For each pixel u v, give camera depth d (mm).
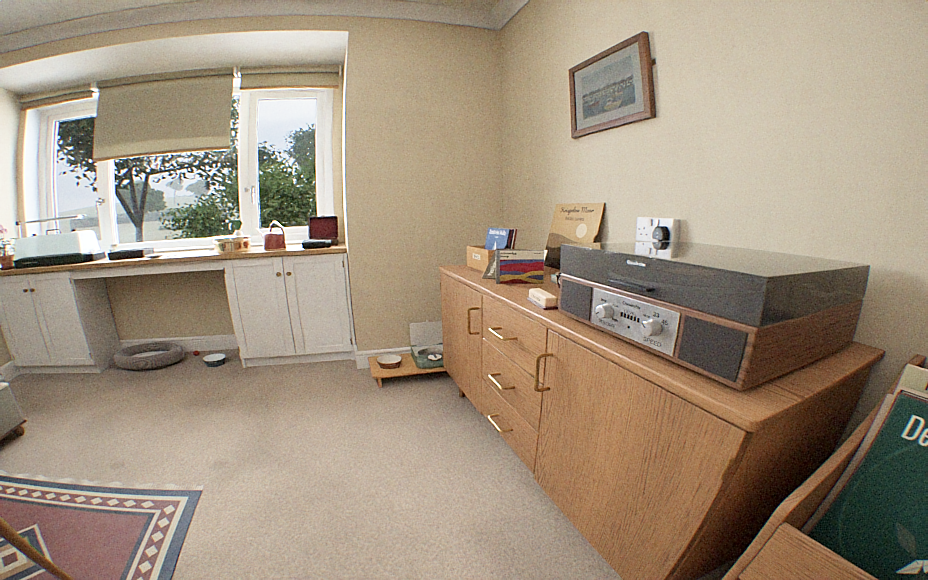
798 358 435
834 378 417
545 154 1605
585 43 1206
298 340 2022
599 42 1136
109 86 1603
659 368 517
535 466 895
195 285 2111
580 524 694
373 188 1857
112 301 1945
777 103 639
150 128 1777
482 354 1206
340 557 748
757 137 711
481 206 2048
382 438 1351
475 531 870
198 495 908
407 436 1371
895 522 235
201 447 1177
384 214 1903
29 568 415
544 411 840
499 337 963
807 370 457
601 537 619
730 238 832
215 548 707
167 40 1359
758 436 377
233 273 1841
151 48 1396
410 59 1747
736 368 405
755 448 384
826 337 457
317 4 1489
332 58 1960
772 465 426
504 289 1110
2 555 410
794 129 621
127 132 1732
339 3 1514
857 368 441
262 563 688
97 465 935
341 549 778
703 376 478
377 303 1993
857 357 475
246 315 1912
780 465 439
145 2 1138
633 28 971
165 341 2098
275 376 1880
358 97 1724
